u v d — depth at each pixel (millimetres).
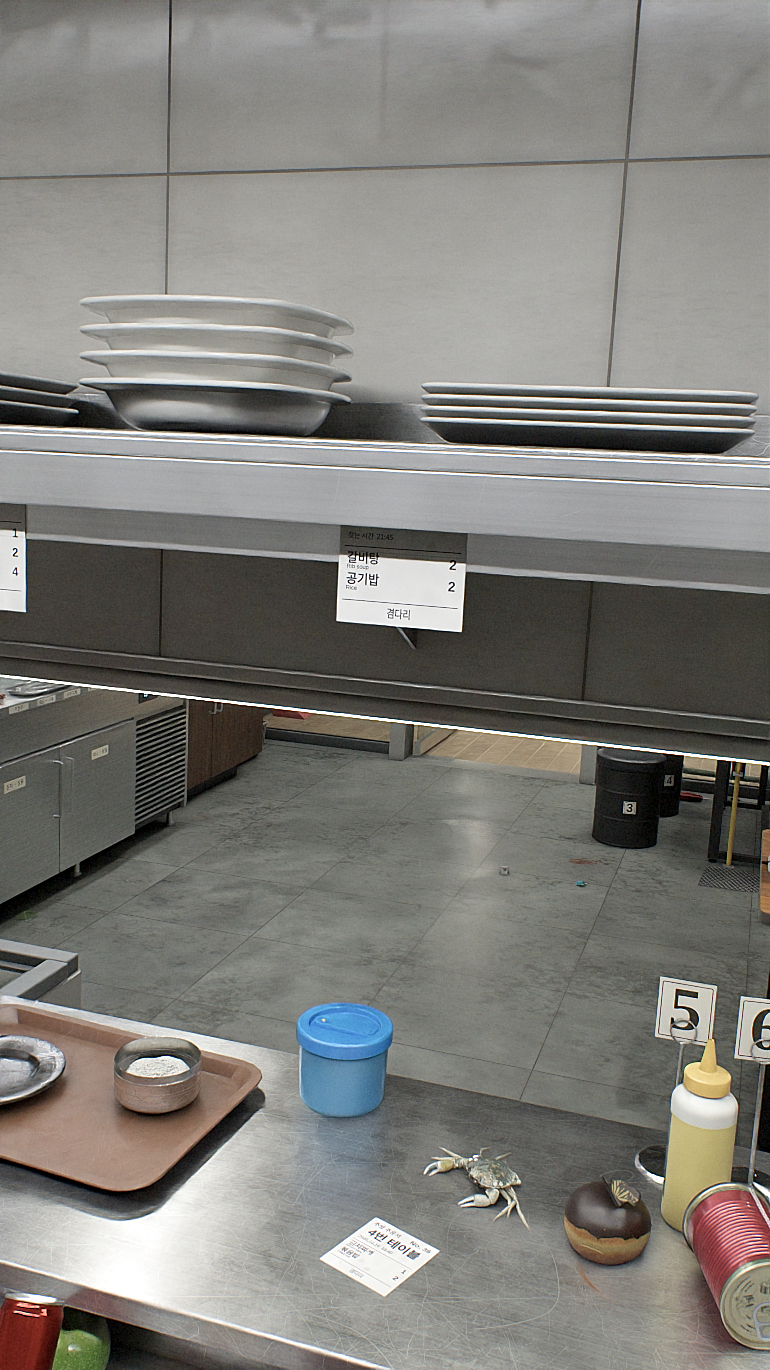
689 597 974
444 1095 1478
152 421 857
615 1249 1162
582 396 768
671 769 6442
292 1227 1206
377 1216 1231
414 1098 1467
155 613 1127
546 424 772
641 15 920
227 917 4724
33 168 1097
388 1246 1183
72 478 761
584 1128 1419
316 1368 1044
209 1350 1208
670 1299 1129
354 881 5214
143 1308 1092
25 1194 1239
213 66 1030
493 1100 1472
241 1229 1199
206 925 4631
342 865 5418
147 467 744
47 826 4680
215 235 1053
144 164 1063
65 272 1103
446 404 792
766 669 964
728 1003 4168
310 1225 1211
